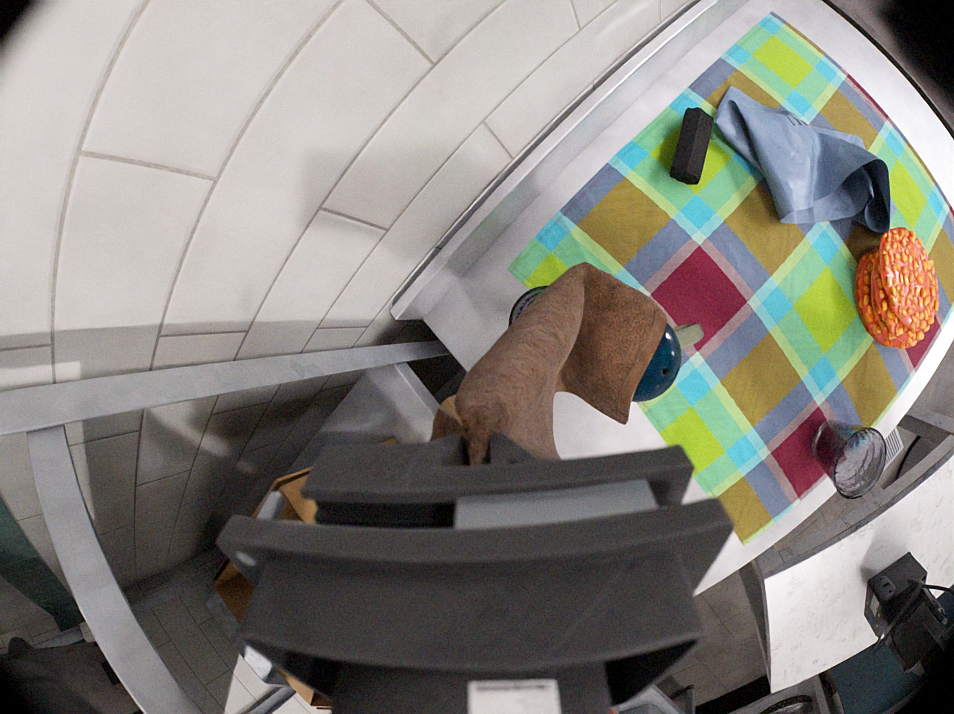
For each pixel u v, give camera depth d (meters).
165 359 0.264
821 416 0.309
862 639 0.224
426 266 0.487
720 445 0.374
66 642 0.295
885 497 0.262
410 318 0.493
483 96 0.282
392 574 0.057
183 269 0.217
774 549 0.371
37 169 0.077
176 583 0.650
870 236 0.251
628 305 0.278
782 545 0.948
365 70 0.192
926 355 0.216
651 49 0.293
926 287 0.179
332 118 0.211
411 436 0.461
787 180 0.268
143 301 0.205
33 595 0.231
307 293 0.357
